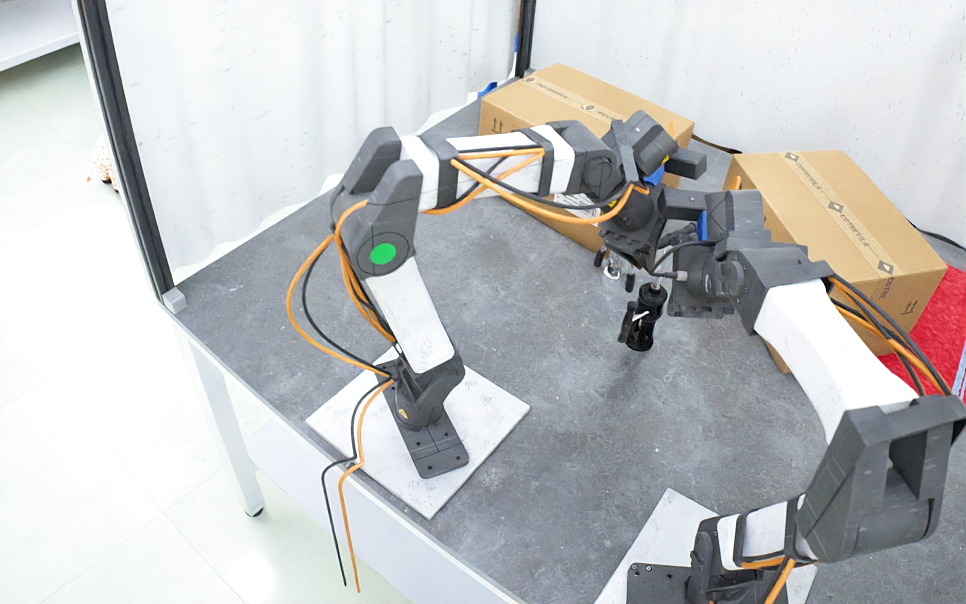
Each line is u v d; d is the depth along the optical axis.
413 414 0.855
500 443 0.878
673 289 0.794
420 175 0.628
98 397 1.713
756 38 1.388
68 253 2.205
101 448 1.575
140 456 1.570
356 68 1.324
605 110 1.265
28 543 1.312
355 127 1.366
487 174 0.646
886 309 0.910
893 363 0.969
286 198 1.297
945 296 1.094
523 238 1.251
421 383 0.811
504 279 1.158
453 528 0.768
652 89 1.608
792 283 0.561
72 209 2.412
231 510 1.470
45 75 3.335
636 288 1.142
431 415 0.864
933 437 0.393
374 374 0.963
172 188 1.064
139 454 1.575
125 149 0.910
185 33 0.991
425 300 0.752
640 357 1.010
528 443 0.879
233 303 1.082
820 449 0.848
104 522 1.397
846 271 0.884
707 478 0.822
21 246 2.213
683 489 0.810
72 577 1.262
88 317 1.964
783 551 0.468
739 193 0.676
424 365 0.797
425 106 1.563
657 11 1.515
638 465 0.845
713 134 1.538
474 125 1.586
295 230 1.248
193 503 1.475
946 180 1.204
